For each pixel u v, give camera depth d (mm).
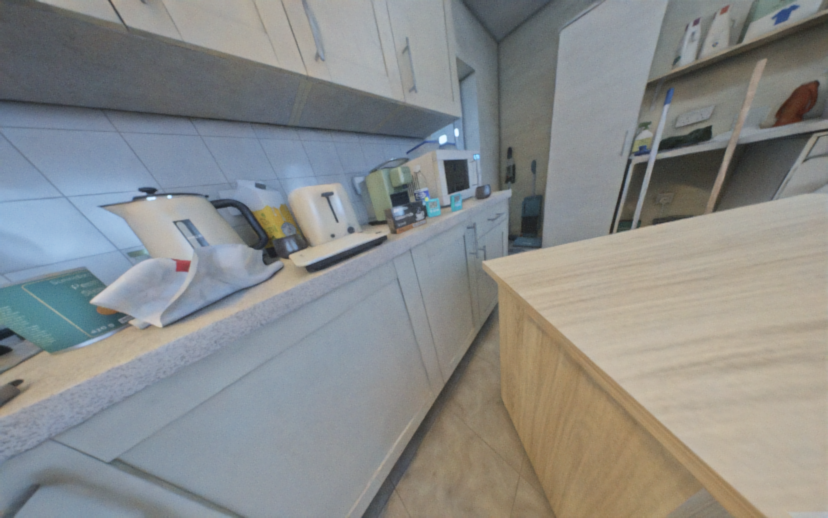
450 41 857
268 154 644
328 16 485
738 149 1245
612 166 1334
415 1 687
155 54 331
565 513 428
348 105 633
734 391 163
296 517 349
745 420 146
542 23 1599
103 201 434
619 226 1697
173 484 225
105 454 183
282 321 284
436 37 794
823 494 112
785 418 142
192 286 259
